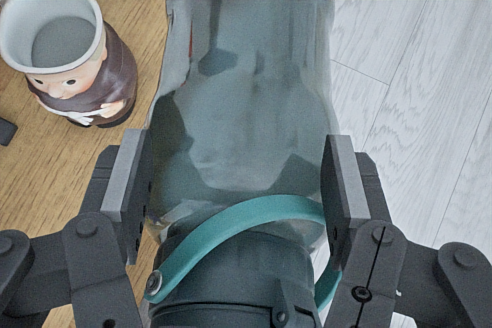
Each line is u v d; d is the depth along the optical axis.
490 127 1.002
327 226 0.152
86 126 0.460
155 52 0.483
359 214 0.129
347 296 0.103
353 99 1.011
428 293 0.119
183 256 0.148
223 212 0.149
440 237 0.954
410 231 0.956
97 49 0.351
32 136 0.463
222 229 0.145
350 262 0.116
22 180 0.455
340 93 1.014
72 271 0.112
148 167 0.158
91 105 0.397
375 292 0.109
